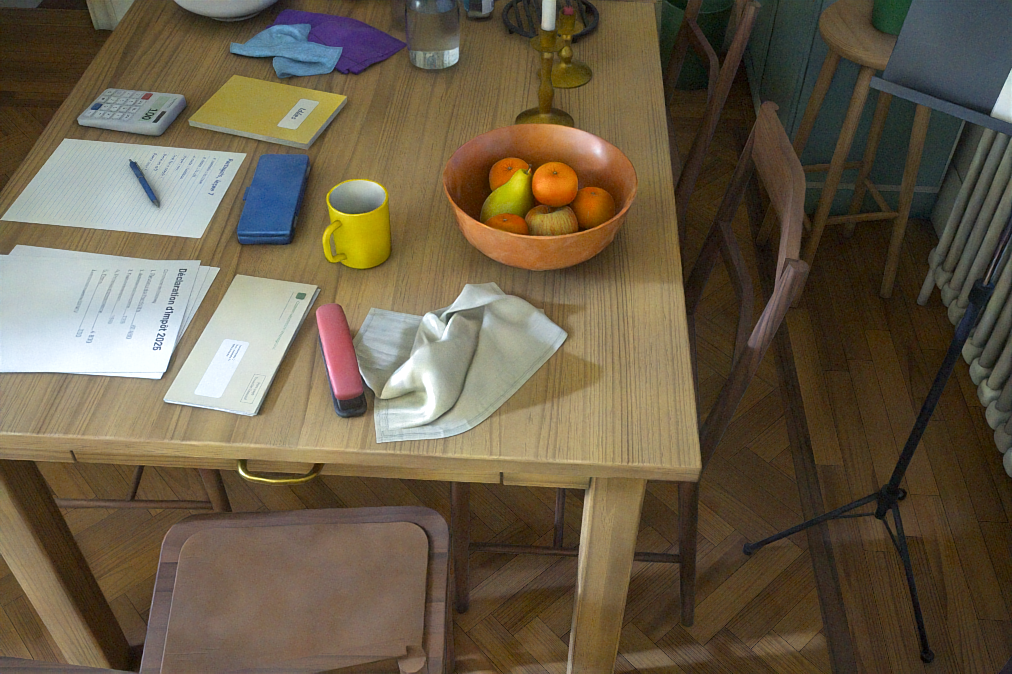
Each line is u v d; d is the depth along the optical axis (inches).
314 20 73.38
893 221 91.94
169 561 54.38
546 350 49.49
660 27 128.05
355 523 56.07
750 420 85.28
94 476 80.47
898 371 89.53
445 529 56.01
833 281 98.12
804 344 91.86
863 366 89.93
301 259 54.34
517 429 45.92
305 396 47.25
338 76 67.99
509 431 45.83
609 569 54.05
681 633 71.06
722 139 115.63
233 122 63.07
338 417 46.34
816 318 94.35
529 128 56.15
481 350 48.37
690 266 99.55
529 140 56.50
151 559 75.02
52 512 56.81
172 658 50.20
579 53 70.49
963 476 81.22
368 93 66.47
